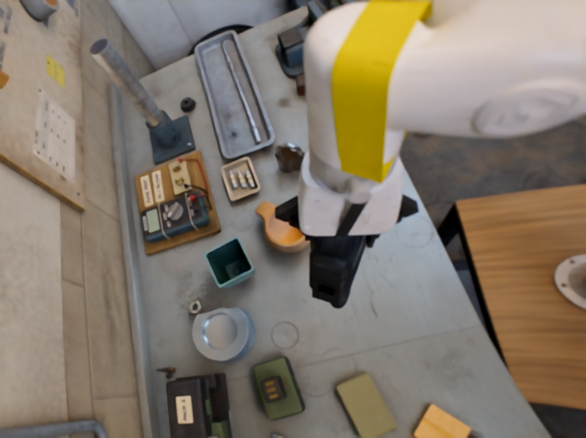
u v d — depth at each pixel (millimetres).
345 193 308
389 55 187
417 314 674
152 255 1003
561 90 166
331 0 1449
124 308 907
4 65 727
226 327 804
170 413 694
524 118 181
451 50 180
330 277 422
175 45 1934
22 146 706
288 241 839
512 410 563
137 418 791
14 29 801
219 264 885
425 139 1611
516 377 670
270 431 715
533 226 744
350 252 408
